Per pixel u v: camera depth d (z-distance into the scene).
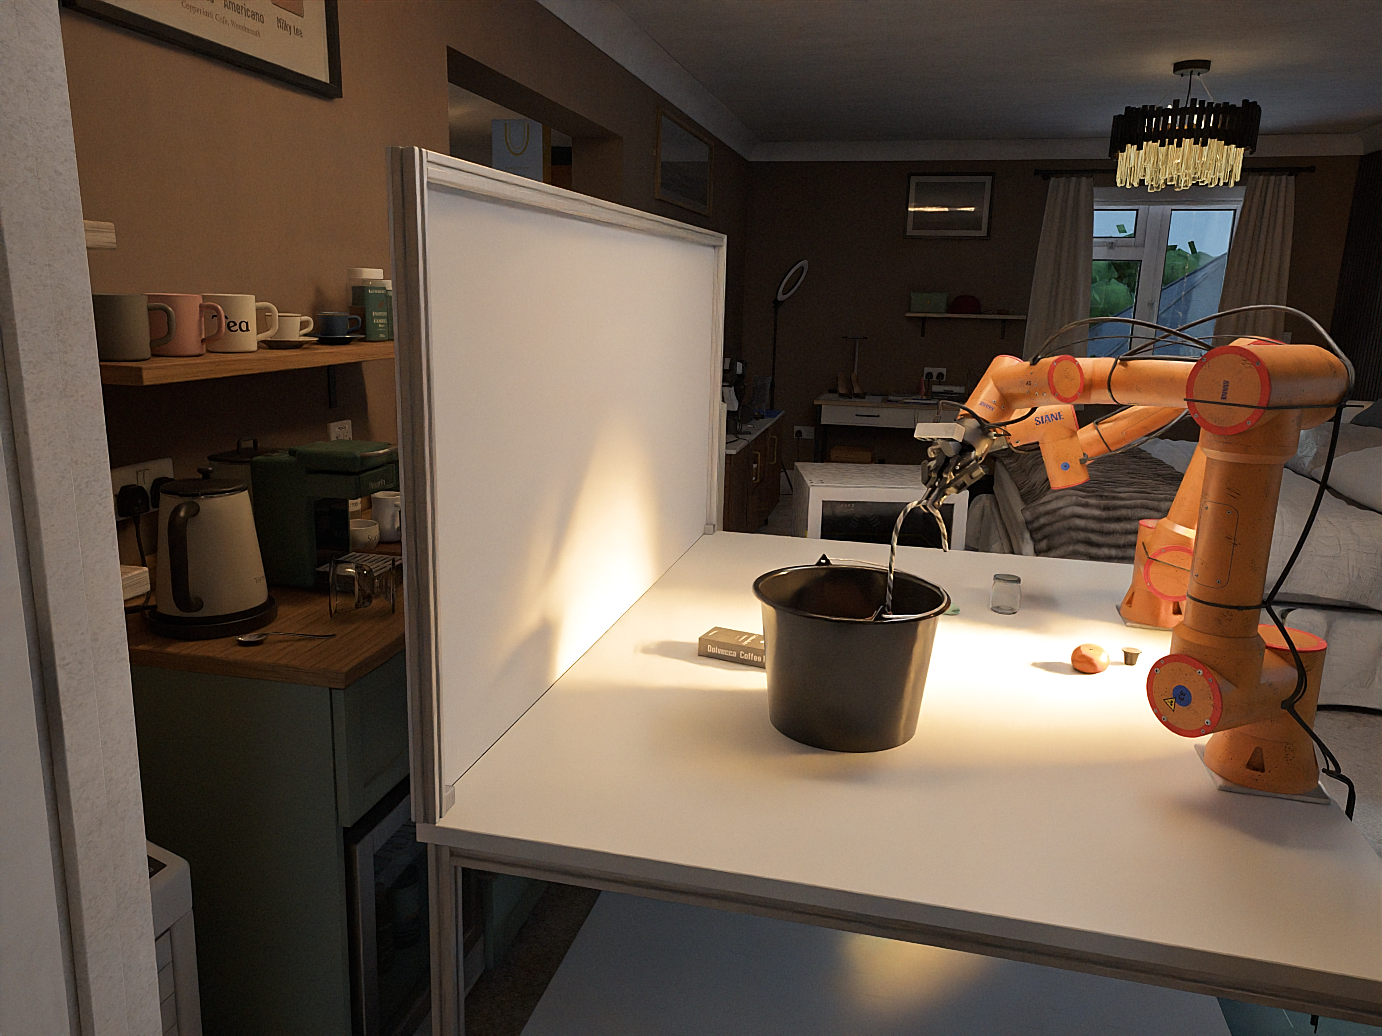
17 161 0.660
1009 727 1.696
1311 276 6.367
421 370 1.215
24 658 0.647
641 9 3.683
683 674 1.889
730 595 2.385
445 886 1.373
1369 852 1.348
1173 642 1.448
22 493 0.692
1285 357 1.317
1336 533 3.505
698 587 2.443
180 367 1.508
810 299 7.071
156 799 1.531
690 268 2.581
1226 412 1.337
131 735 0.808
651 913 2.001
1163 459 4.719
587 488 1.928
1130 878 1.267
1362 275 5.998
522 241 1.547
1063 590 2.499
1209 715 1.394
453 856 1.363
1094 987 1.828
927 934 1.224
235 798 1.498
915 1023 1.724
